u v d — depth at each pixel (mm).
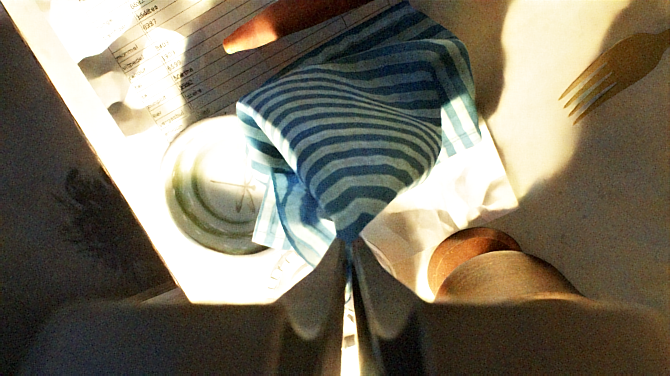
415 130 227
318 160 172
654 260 318
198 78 286
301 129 193
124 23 277
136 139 300
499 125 291
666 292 326
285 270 323
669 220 308
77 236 1324
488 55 278
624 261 319
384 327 71
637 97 283
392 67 269
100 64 285
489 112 289
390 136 200
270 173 257
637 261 319
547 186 303
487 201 307
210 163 295
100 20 277
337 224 144
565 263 321
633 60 274
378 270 108
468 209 309
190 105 292
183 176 294
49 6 275
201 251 299
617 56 274
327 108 212
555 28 272
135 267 1352
